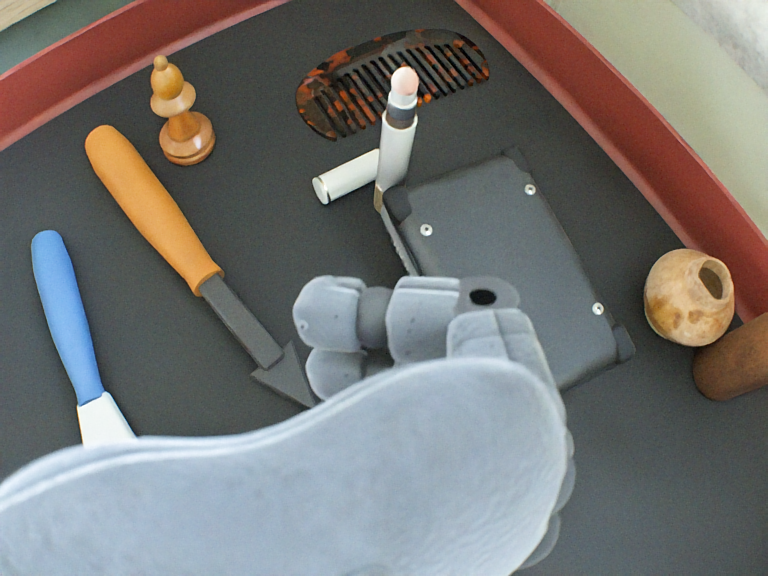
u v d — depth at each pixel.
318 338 0.136
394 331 0.128
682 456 0.250
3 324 0.248
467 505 0.070
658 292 0.250
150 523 0.055
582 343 0.225
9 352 0.243
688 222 0.293
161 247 0.254
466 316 0.121
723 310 0.241
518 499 0.076
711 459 0.250
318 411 0.074
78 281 0.261
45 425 0.233
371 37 0.333
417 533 0.067
